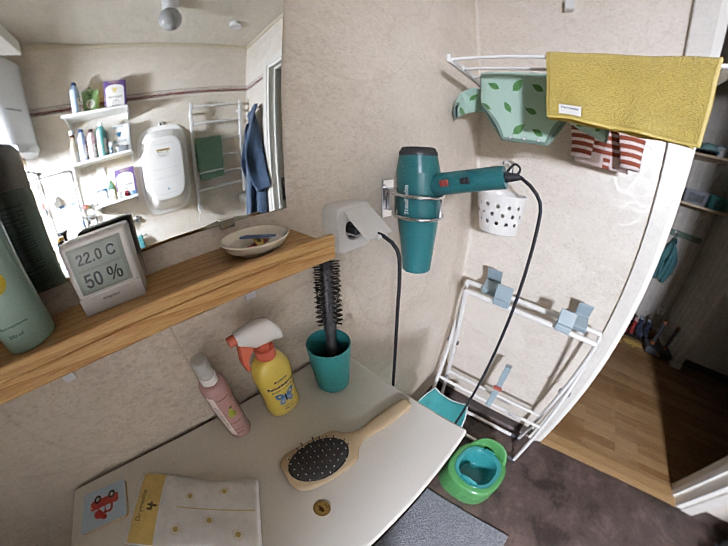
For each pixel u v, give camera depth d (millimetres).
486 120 725
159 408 270
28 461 110
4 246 77
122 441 221
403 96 442
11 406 102
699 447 497
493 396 909
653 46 240
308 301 446
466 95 552
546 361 841
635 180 427
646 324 1394
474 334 1086
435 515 697
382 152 458
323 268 402
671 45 209
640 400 905
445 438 328
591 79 239
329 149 370
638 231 464
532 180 697
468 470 856
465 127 682
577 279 676
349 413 383
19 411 109
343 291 507
